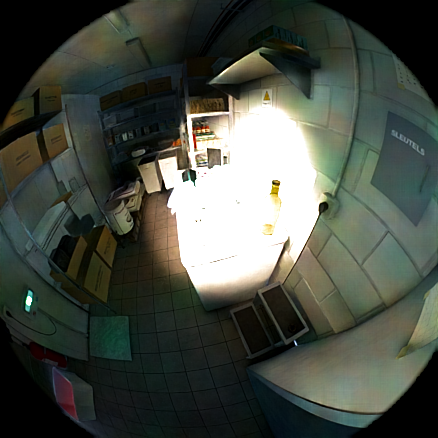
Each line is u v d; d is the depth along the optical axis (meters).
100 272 1.158
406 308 0.137
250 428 0.400
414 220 0.160
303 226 0.779
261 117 0.857
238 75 0.646
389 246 0.293
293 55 0.249
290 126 0.641
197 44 0.971
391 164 0.199
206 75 0.957
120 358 0.785
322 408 0.069
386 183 0.234
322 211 0.540
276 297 0.911
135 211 2.184
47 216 0.650
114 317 1.072
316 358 0.352
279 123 0.713
